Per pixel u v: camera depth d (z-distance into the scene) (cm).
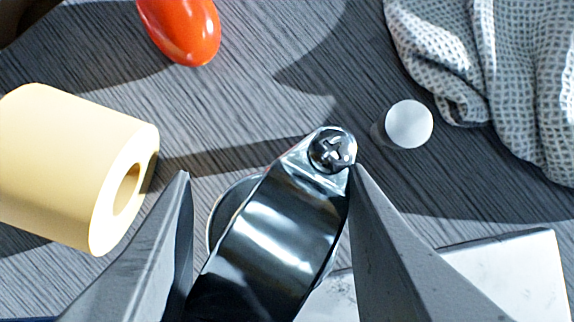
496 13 31.6
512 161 33.0
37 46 31.2
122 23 31.6
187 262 9.2
